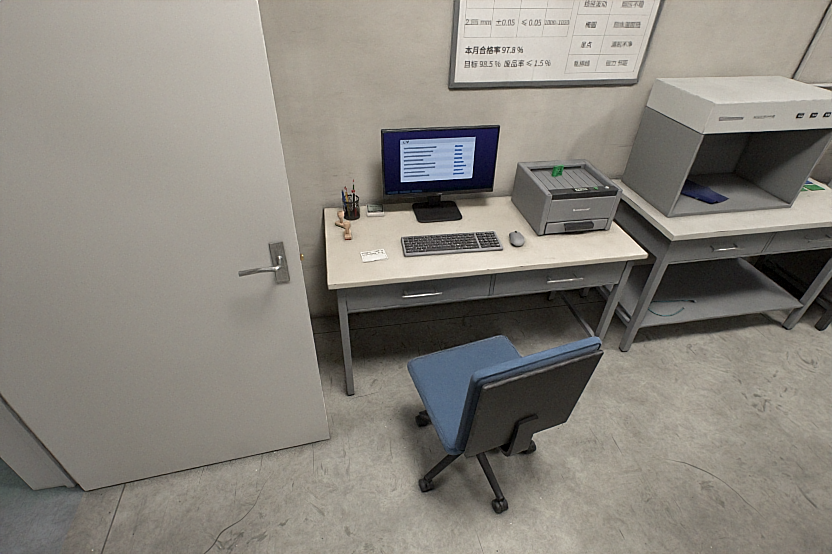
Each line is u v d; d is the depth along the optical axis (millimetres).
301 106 1911
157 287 1324
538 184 1995
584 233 2075
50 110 993
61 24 910
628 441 2036
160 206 1183
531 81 2019
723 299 2564
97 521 1699
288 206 1278
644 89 2165
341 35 1777
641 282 2673
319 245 2347
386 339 2511
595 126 2235
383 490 1825
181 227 1233
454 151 2000
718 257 2160
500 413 1303
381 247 1935
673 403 2212
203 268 1326
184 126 1083
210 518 1719
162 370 1516
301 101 1898
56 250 1181
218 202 1218
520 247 1965
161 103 1041
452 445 1498
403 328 2586
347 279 1748
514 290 1974
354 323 2608
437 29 1830
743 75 2221
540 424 1474
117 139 1062
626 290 2607
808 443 2053
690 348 2520
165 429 1690
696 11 1987
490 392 1192
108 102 1012
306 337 1597
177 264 1296
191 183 1168
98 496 1774
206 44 995
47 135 1020
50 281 1227
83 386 1470
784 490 1870
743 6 2013
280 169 1208
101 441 1640
